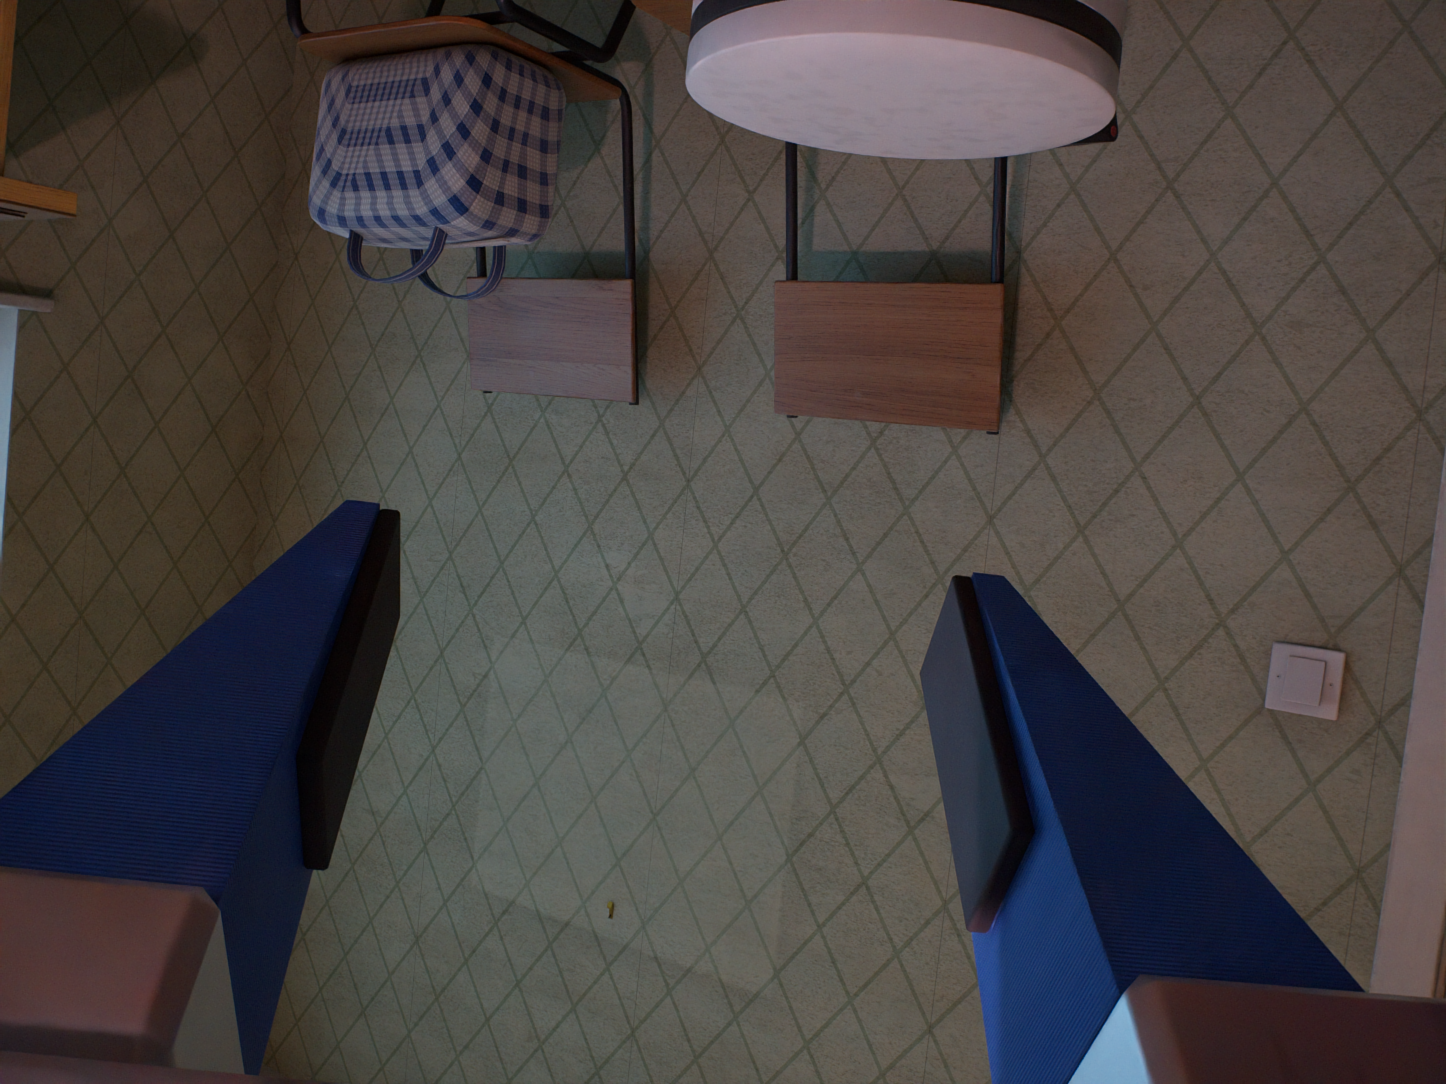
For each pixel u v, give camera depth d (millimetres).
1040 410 1800
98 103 2377
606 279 2090
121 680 2562
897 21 871
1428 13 1524
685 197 2145
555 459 2304
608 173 2238
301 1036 2696
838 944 1978
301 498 2699
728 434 2096
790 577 2029
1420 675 1517
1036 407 1804
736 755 2085
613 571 2228
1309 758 1601
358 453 2599
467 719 2424
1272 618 1627
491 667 2390
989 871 105
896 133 1080
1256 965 87
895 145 1126
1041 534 1799
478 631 2409
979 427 1762
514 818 2356
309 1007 2681
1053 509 1789
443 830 2459
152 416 2549
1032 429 1807
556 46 2307
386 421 2553
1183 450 1690
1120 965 85
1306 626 1604
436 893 2470
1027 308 1811
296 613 106
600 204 2248
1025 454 1813
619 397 2121
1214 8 1666
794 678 2024
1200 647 1677
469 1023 2420
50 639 2429
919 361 1795
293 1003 2711
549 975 2308
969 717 115
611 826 2229
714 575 2110
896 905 1923
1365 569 1565
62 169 2337
